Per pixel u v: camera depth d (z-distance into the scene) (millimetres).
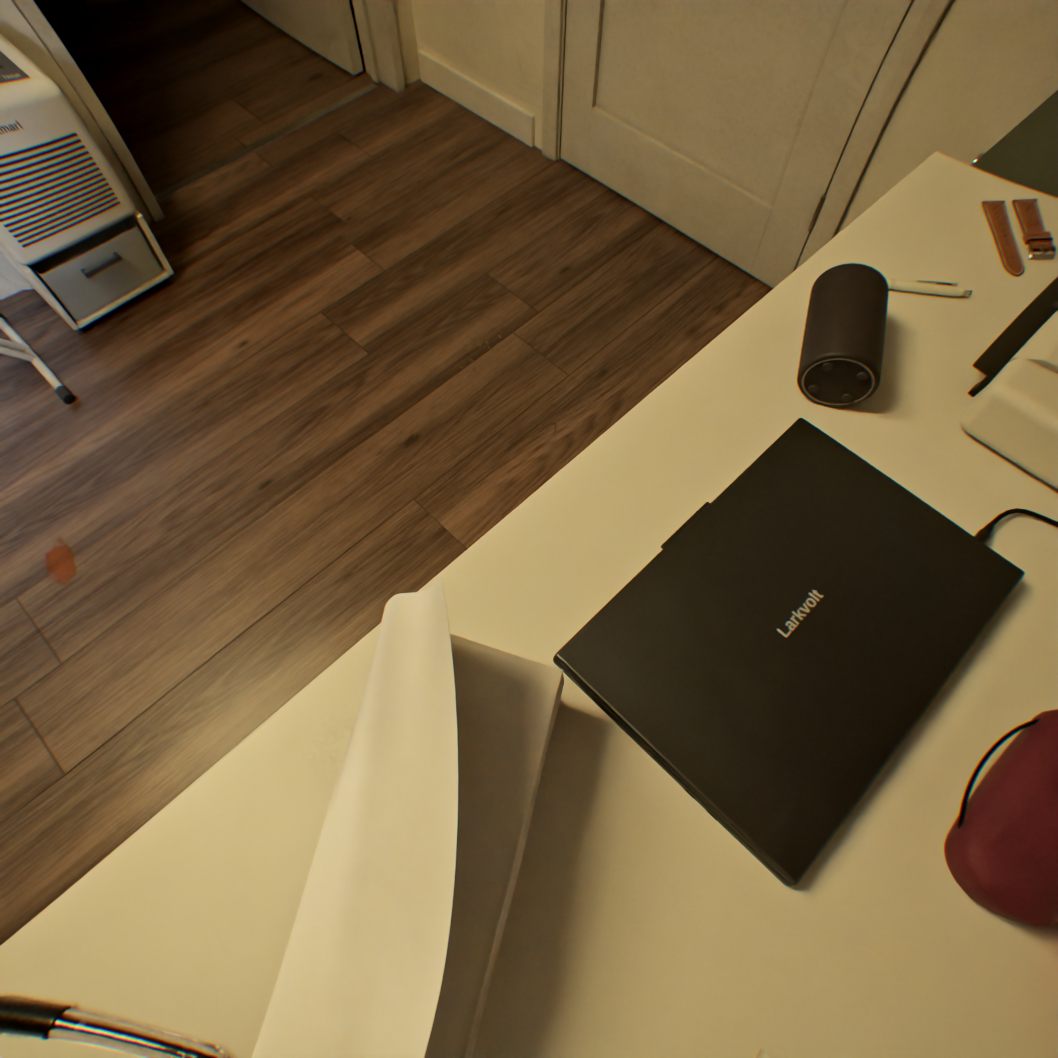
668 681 509
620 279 1794
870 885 467
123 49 2278
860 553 558
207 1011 435
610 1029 430
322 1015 358
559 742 512
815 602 538
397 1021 342
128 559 1418
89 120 1672
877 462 628
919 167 828
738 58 1462
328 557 1419
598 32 1653
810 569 552
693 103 1605
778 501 581
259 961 447
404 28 2080
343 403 1606
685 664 515
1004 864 439
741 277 1796
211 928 456
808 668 514
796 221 1593
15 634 1342
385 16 2004
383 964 354
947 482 618
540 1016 433
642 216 1908
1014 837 445
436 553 1423
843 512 576
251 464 1527
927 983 443
